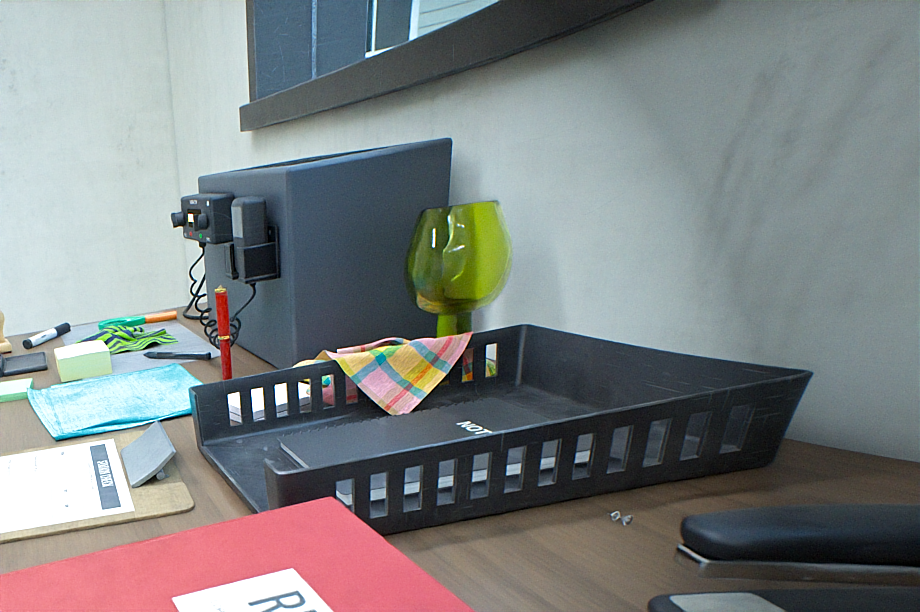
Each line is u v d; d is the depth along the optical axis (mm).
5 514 662
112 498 661
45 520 638
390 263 898
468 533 526
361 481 514
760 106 601
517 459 588
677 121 650
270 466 517
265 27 1443
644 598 435
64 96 2098
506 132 824
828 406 583
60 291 2283
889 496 509
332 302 905
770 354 607
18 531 626
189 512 620
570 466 535
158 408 894
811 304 582
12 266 2237
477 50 807
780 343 600
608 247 719
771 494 525
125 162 2180
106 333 1262
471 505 536
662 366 622
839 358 574
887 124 549
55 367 1200
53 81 2082
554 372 732
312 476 506
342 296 904
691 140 641
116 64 2089
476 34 807
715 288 634
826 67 572
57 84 2086
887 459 552
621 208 701
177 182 2220
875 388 562
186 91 1982
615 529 506
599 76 711
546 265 795
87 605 407
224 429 753
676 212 655
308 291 896
